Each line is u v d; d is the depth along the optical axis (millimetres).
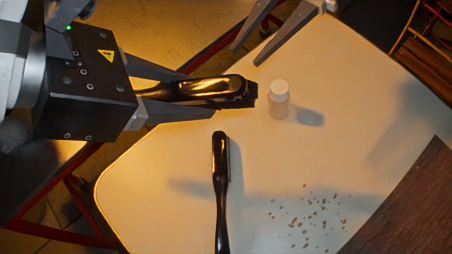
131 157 552
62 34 187
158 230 492
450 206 436
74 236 818
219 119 562
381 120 521
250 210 489
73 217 1278
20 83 182
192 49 652
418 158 481
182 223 493
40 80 192
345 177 490
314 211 474
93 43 243
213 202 501
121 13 734
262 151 527
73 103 195
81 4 173
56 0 167
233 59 1515
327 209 473
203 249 471
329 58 587
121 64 249
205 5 704
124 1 753
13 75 175
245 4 690
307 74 578
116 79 232
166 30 686
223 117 562
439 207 440
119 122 234
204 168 527
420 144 492
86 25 253
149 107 263
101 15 744
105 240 1010
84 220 1267
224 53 1537
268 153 524
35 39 191
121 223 503
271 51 327
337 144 515
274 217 478
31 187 566
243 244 467
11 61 163
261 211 486
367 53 582
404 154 490
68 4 168
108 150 1396
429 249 415
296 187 494
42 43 193
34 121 202
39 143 608
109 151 1393
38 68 189
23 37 169
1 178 585
